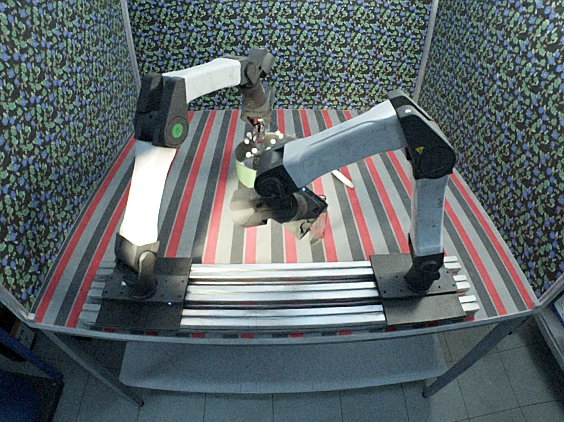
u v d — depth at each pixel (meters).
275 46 1.292
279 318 0.653
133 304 0.650
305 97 1.459
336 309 0.662
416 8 1.167
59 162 0.817
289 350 1.212
